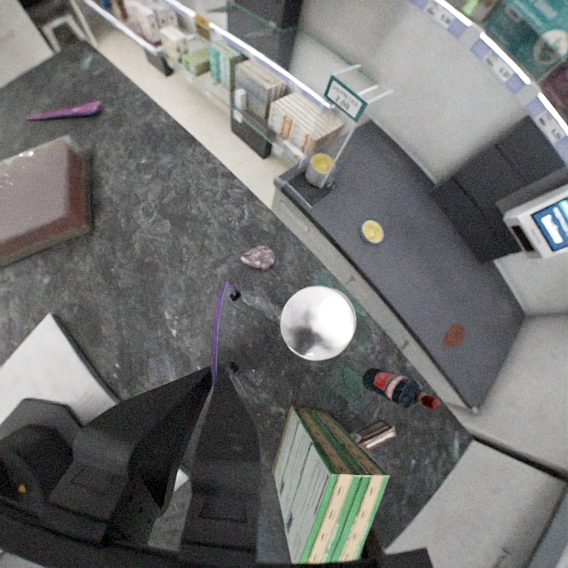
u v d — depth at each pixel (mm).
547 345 519
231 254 370
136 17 703
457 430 388
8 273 293
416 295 577
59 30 1091
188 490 296
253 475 52
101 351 310
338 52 552
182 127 393
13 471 175
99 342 312
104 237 338
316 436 238
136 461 52
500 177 431
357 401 365
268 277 374
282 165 1246
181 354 333
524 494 328
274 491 318
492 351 601
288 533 185
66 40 1164
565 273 471
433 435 378
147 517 56
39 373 268
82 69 379
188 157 385
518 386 517
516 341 634
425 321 570
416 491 353
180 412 83
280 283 376
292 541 171
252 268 372
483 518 353
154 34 759
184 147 387
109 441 51
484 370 585
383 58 483
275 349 358
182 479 284
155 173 370
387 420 368
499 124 400
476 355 587
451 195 579
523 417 441
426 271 595
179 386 93
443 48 369
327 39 538
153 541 266
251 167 1213
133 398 74
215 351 115
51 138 343
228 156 1202
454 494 451
